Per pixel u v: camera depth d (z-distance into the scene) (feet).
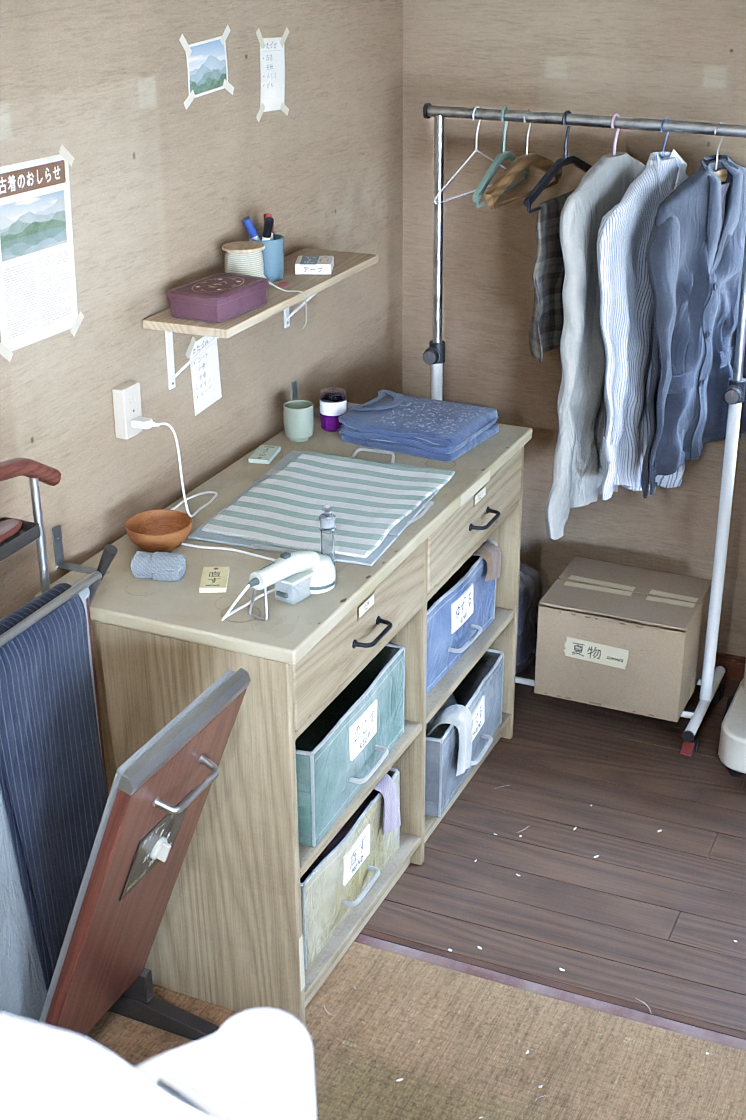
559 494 10.658
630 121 10.106
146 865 7.299
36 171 7.614
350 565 8.438
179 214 8.992
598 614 12.299
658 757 11.396
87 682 7.612
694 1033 8.572
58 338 8.072
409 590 8.976
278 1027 3.492
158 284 8.915
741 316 10.320
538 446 12.465
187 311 8.757
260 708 7.747
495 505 10.250
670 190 10.182
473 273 12.098
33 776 7.267
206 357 9.592
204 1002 8.857
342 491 9.408
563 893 9.838
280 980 8.500
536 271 10.398
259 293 8.997
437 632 9.926
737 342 10.412
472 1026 8.664
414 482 9.546
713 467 11.882
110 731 8.280
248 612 7.839
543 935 9.433
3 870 7.296
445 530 9.390
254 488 9.451
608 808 10.760
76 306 8.164
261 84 9.617
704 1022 8.661
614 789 10.992
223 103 9.232
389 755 9.286
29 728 7.180
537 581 12.977
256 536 8.739
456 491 9.475
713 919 9.566
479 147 11.652
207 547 8.653
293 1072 3.411
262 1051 3.423
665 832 10.473
